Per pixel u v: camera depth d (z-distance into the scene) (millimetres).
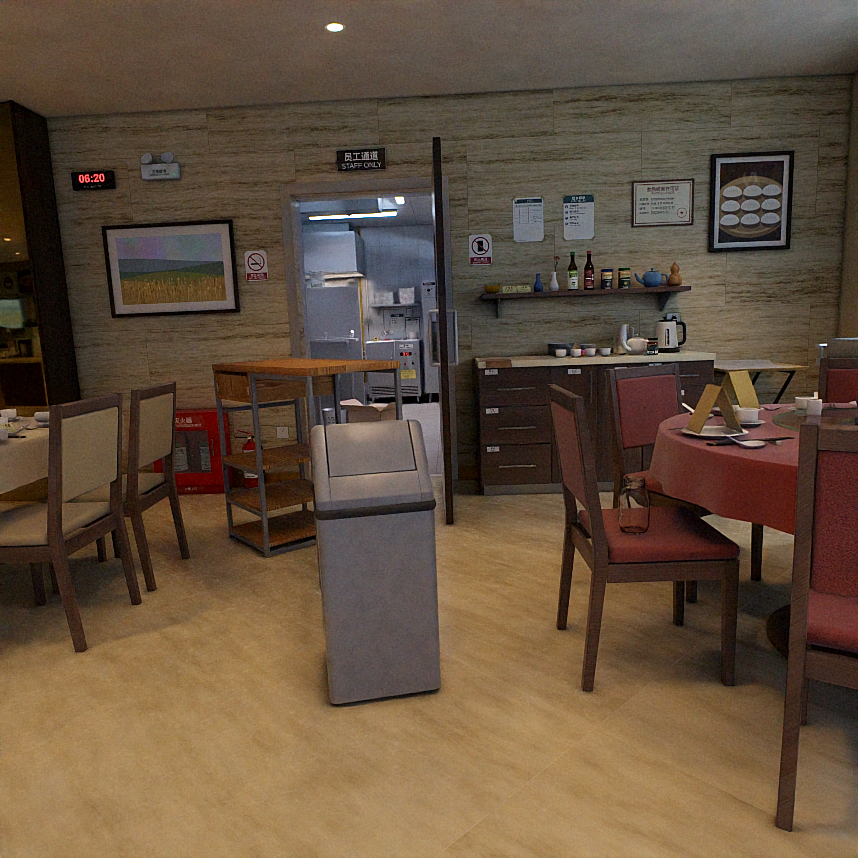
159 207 4528
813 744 1683
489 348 4608
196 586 2926
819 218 4381
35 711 1978
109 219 4555
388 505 1867
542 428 4153
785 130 4296
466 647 2275
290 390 3284
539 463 4191
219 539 3588
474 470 4747
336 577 1872
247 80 3950
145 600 2791
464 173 4417
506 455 4191
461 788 1580
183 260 4572
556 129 4349
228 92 4133
